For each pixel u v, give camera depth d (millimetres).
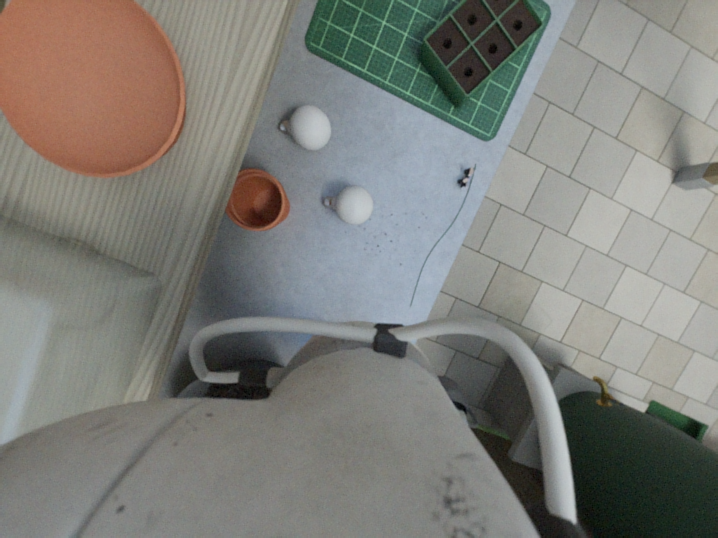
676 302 1640
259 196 553
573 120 1439
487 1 491
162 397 611
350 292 603
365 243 589
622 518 816
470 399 1647
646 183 1517
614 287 1602
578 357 1653
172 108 201
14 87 185
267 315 598
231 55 204
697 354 1705
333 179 565
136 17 183
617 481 861
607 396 1078
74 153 197
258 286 588
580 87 1415
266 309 596
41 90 194
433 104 553
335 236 582
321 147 517
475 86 512
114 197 213
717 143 1509
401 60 537
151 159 191
